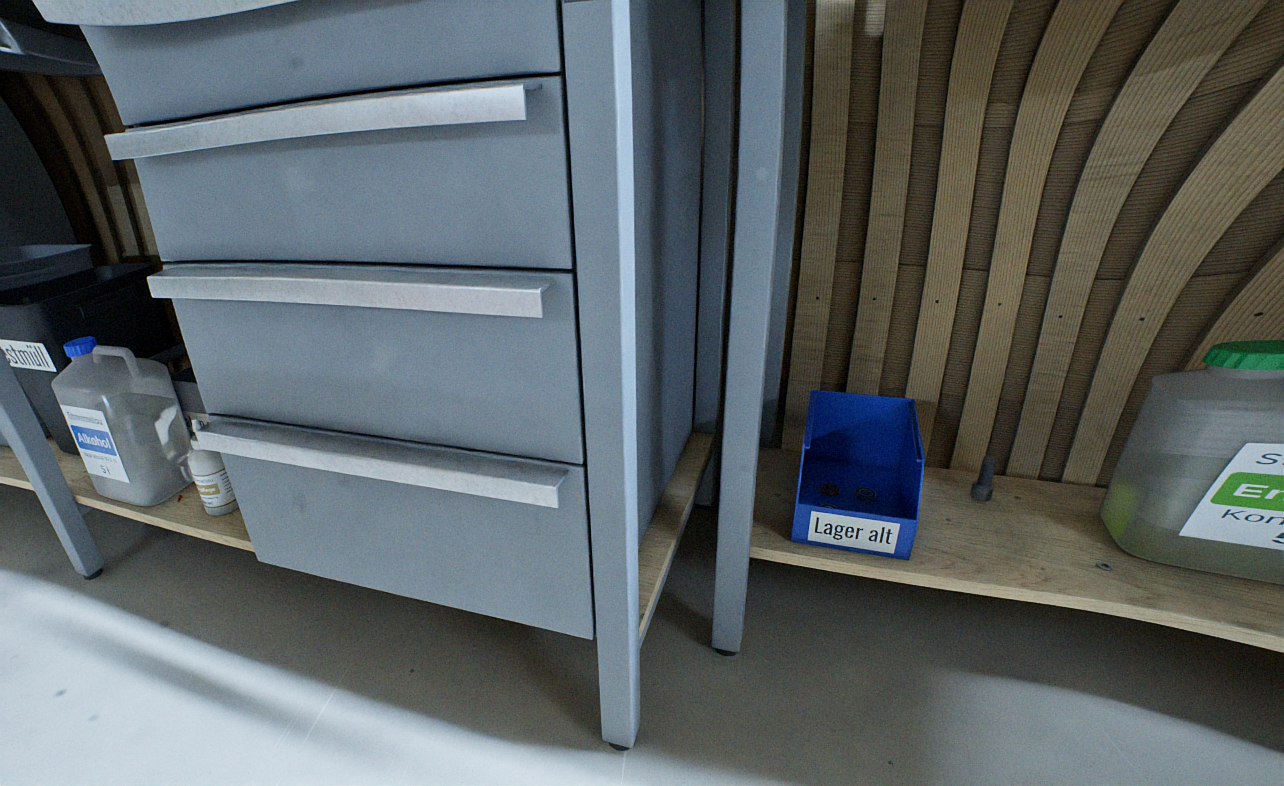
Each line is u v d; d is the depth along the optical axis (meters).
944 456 1.132
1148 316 0.905
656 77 0.707
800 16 0.822
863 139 0.957
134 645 1.018
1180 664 0.868
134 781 0.796
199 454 0.994
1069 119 0.848
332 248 0.621
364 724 0.874
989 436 1.069
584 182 0.507
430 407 0.668
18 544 1.290
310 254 0.633
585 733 0.843
